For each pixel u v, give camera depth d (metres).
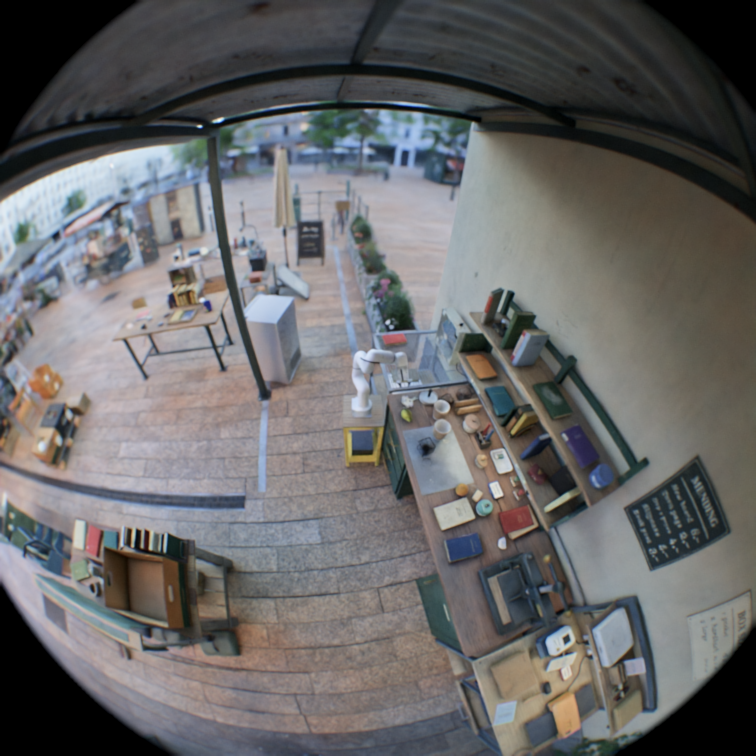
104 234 5.175
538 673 0.608
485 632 0.846
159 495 1.772
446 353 2.251
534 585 0.810
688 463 0.515
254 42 0.267
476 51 0.382
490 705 0.504
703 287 0.446
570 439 0.920
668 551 0.494
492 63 0.453
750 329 0.279
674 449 0.592
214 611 1.094
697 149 0.242
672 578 0.422
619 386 0.871
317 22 0.239
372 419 1.947
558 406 1.037
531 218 1.238
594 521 0.944
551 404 1.042
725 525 0.278
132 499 1.641
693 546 0.387
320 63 0.539
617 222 0.742
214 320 2.489
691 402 0.535
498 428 1.348
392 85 0.879
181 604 0.733
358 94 1.056
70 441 1.669
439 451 1.616
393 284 3.296
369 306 3.766
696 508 0.433
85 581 0.518
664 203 0.501
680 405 0.582
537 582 0.817
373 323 3.576
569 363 1.082
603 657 0.409
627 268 0.758
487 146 1.409
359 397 1.845
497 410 1.400
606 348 0.928
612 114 0.448
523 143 1.098
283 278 3.963
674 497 0.546
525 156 1.125
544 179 1.058
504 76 0.541
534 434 1.326
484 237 1.714
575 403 1.092
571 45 0.190
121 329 2.248
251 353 2.347
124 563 0.770
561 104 0.621
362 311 4.052
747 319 0.287
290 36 0.286
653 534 0.596
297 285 4.224
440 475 1.499
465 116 1.331
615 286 0.835
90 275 4.161
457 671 1.017
